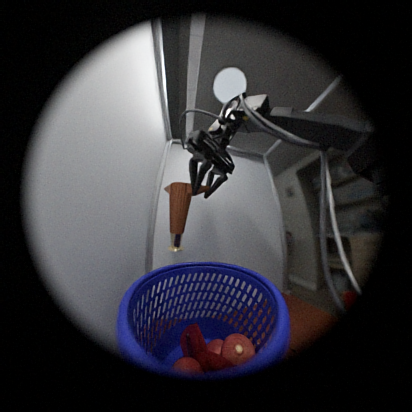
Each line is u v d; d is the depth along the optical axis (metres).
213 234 0.346
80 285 0.055
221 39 0.243
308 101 0.471
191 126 0.391
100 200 0.108
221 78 0.457
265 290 0.117
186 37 0.202
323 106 0.451
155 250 0.289
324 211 0.078
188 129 0.406
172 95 0.585
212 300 0.195
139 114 0.168
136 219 0.221
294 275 1.093
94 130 0.078
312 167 1.364
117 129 0.119
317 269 0.812
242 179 0.462
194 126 0.901
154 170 0.330
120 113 0.114
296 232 1.265
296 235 1.255
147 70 0.130
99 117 0.079
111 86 0.075
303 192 1.243
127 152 0.162
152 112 0.225
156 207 0.334
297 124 0.095
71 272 0.050
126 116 0.130
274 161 1.378
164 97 0.246
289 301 0.228
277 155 1.235
